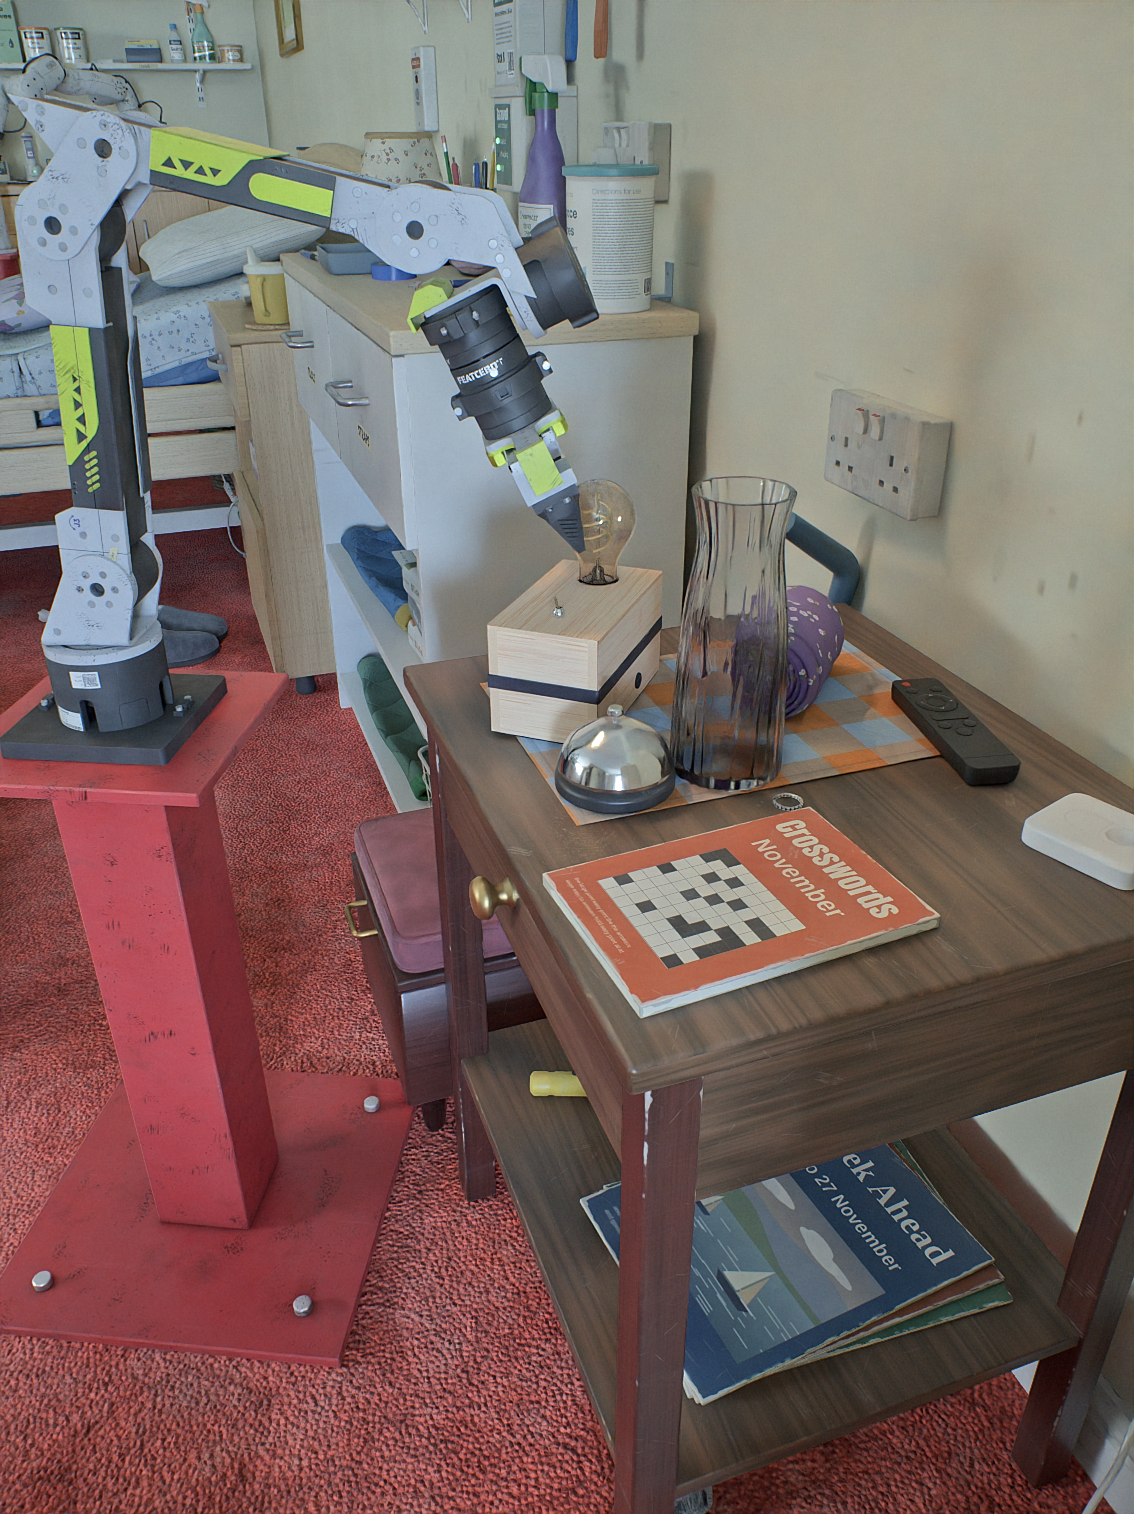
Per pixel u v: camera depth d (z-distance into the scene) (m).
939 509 1.018
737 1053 0.602
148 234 4.272
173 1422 1.068
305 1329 1.137
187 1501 1.006
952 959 0.656
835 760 0.856
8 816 2.006
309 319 1.783
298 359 1.984
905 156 0.981
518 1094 1.140
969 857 0.746
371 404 1.411
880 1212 0.998
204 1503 1.005
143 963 1.074
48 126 0.763
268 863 1.874
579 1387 1.096
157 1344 1.126
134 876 1.026
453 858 1.069
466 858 1.074
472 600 1.411
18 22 4.247
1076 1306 0.910
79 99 4.414
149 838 1.004
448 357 0.837
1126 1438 0.883
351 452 1.614
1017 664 0.955
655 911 0.682
